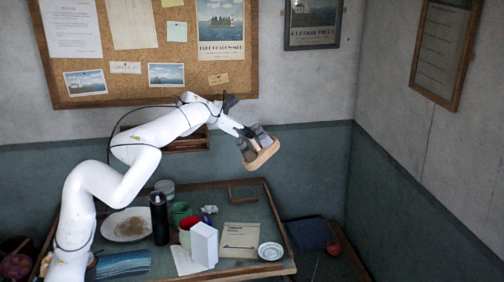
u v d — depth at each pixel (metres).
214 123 1.533
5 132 1.853
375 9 1.812
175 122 1.321
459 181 1.352
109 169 1.198
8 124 1.841
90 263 1.488
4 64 1.746
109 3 1.705
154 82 1.858
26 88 1.795
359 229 2.160
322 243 2.073
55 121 1.868
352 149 2.157
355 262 2.043
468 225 1.333
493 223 1.230
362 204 2.094
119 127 1.926
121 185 1.150
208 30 1.808
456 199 1.375
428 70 1.448
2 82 1.771
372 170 1.948
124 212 1.867
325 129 2.115
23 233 2.055
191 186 2.075
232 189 2.048
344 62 1.989
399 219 1.744
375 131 1.885
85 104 1.840
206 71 1.879
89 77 1.804
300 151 2.141
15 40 1.717
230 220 1.826
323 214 2.325
